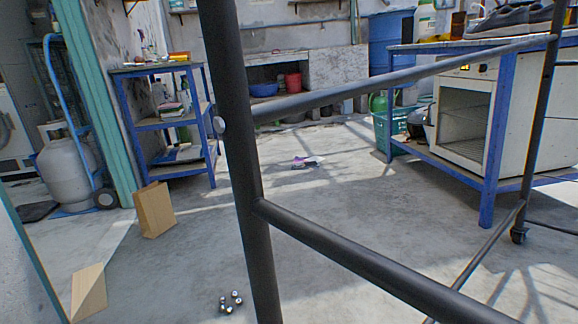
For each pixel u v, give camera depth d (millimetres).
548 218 1374
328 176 2078
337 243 201
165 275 1287
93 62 1644
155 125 1895
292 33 3884
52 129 1807
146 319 1075
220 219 1683
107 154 1815
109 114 1743
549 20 1119
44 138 1811
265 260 299
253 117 262
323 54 3422
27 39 1860
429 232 1369
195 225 1652
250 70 3948
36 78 1936
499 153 1228
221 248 1426
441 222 1432
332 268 1216
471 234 1324
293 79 3592
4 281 860
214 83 241
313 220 1569
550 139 1302
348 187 1886
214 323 1027
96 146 2171
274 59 3353
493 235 969
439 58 1518
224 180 2214
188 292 1178
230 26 226
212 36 225
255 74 3975
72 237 1676
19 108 2597
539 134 1056
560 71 1200
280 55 3351
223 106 244
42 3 2949
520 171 1333
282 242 1418
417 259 1213
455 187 1738
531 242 1237
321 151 2592
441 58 1503
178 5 3469
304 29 3892
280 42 3896
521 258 1158
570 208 1429
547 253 1169
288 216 240
